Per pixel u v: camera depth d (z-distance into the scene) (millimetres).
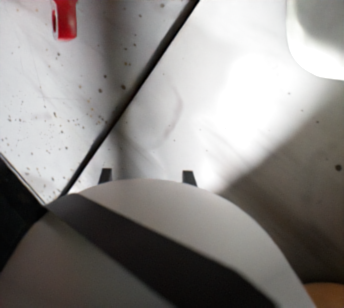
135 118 162
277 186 131
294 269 133
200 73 140
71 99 191
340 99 114
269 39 123
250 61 128
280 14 120
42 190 220
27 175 226
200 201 59
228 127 138
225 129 138
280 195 131
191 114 146
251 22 125
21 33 203
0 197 1865
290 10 107
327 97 116
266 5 122
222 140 140
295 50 112
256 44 126
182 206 56
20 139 223
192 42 139
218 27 132
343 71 97
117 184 66
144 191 61
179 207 55
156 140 158
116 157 173
